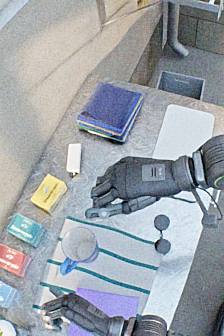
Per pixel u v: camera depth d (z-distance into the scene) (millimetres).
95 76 1242
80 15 1025
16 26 728
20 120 895
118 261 891
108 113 1067
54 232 947
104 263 891
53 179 983
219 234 1762
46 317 638
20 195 1015
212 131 1077
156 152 1039
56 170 1049
